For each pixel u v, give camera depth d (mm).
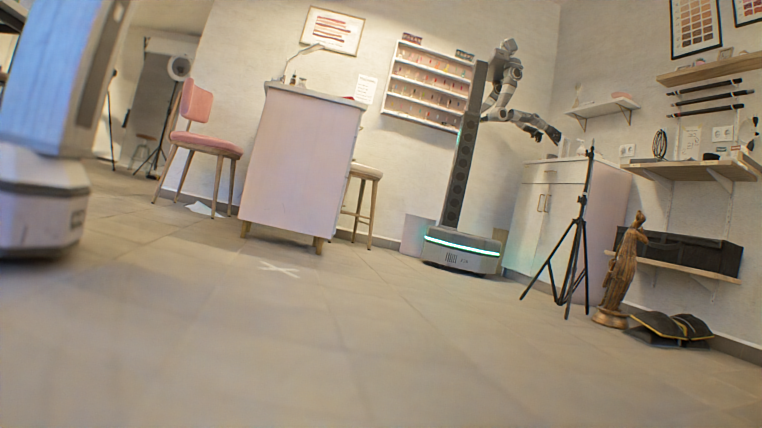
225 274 1283
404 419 603
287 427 509
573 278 1799
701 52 1857
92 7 750
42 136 744
